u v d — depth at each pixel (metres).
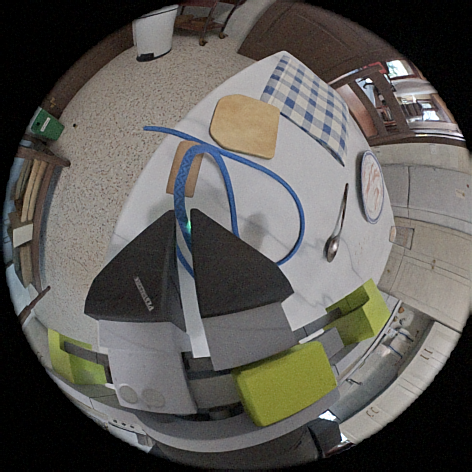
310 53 0.436
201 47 0.502
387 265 1.008
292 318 0.212
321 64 0.515
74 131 0.362
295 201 0.164
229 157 0.128
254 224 0.154
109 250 0.105
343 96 1.132
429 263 0.551
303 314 0.221
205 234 0.057
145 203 0.112
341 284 0.250
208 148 0.081
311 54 0.444
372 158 0.212
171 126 0.685
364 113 1.365
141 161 0.673
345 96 1.148
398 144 0.762
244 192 0.143
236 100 0.110
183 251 0.133
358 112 1.291
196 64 0.575
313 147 0.163
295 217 0.171
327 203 0.188
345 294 0.271
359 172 0.213
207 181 0.129
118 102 0.471
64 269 0.519
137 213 0.111
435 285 0.408
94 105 0.372
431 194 0.539
